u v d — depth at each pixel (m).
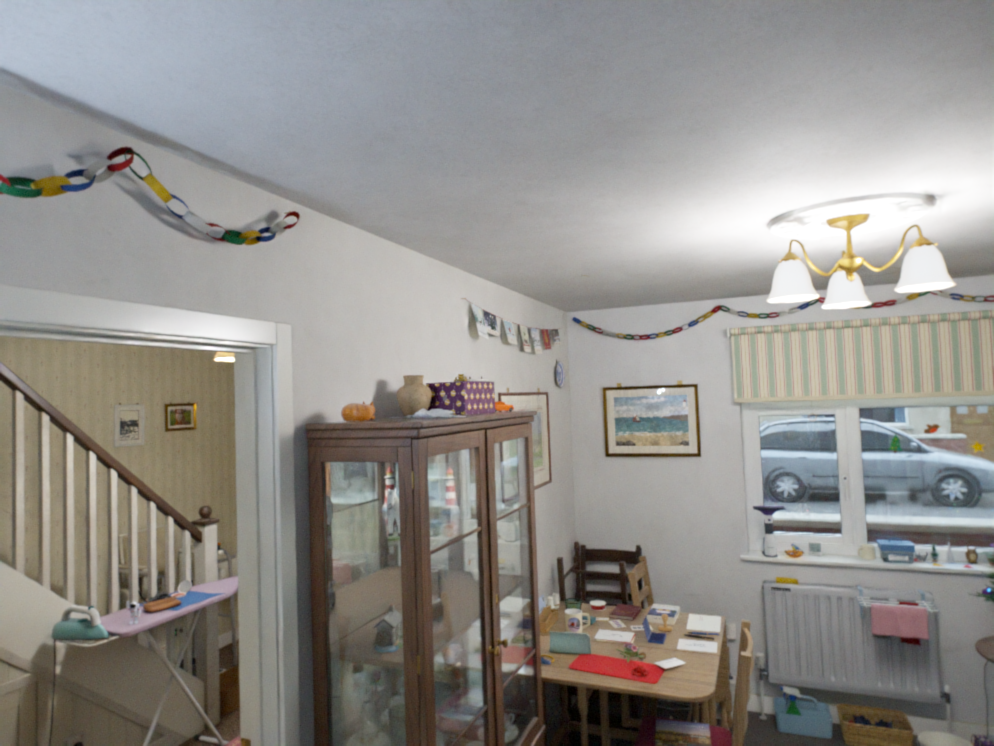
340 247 1.913
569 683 2.486
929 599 3.281
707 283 3.253
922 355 3.358
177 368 4.715
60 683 2.947
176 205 1.372
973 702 3.287
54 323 1.107
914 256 1.869
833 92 1.193
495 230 2.085
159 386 4.565
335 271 1.884
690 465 3.856
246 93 1.118
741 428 3.829
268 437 1.610
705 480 3.820
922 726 3.356
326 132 1.290
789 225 2.109
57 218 1.135
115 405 4.230
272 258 1.639
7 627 2.765
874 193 1.829
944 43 1.035
